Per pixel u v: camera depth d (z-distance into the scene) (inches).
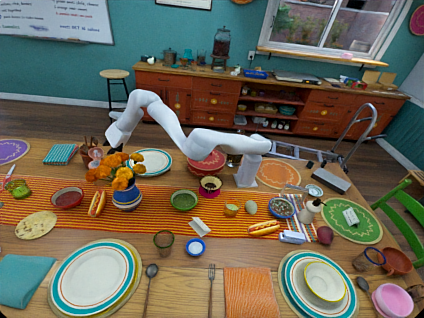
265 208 41.78
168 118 28.58
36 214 35.26
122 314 25.68
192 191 40.31
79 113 120.04
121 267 29.49
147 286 28.50
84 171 44.87
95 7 94.07
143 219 36.84
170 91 103.14
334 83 106.94
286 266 31.78
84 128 108.06
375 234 39.19
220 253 33.39
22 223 33.65
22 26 98.99
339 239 37.72
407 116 111.74
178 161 50.92
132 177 32.90
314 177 50.53
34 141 51.31
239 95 107.46
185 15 96.45
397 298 29.83
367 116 111.18
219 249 33.92
